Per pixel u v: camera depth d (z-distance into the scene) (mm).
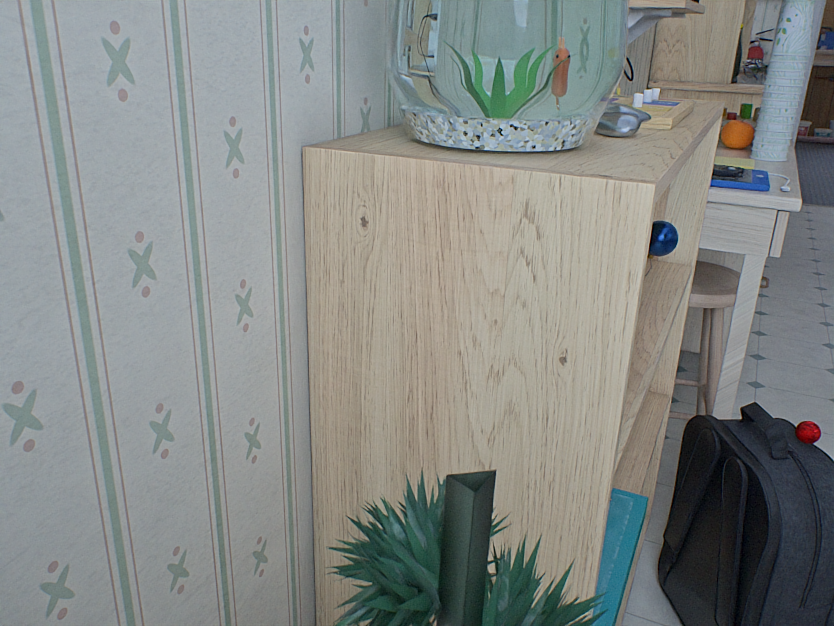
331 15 639
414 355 652
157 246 498
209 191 536
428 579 270
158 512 549
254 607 703
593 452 607
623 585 819
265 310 629
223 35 519
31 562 449
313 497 767
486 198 574
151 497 539
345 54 671
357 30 683
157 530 552
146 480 531
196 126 511
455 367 638
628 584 1295
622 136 735
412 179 596
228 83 533
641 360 902
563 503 636
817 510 1046
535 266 575
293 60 600
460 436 660
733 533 1106
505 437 639
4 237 393
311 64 625
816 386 2232
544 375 603
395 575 270
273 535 711
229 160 550
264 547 700
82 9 411
